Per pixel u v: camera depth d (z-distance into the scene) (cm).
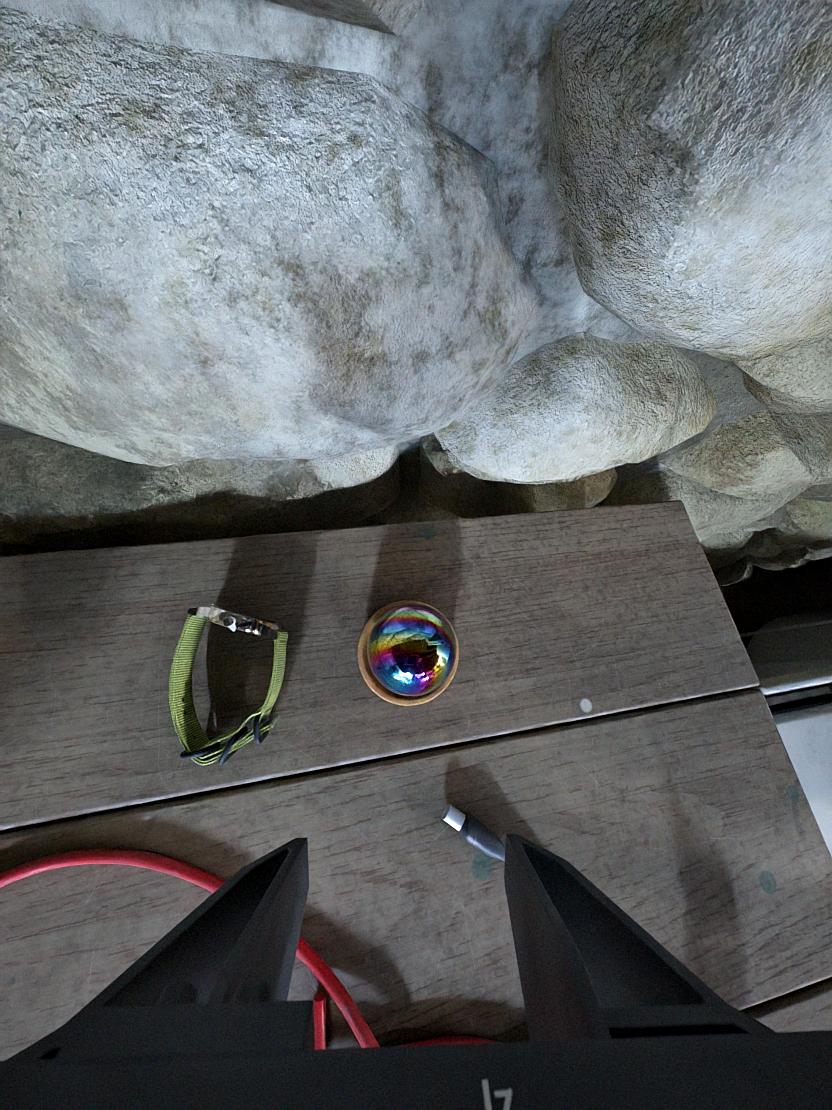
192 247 12.1
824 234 13.8
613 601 27.8
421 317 16.0
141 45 11.5
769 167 11.6
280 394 17.0
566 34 12.1
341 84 12.4
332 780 21.5
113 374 15.1
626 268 16.3
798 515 59.8
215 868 19.4
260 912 6.8
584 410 24.0
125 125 11.0
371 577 26.1
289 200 12.1
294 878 8.4
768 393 29.4
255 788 20.9
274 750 21.7
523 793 22.5
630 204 13.8
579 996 5.4
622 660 26.3
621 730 24.6
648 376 25.3
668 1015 5.9
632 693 25.5
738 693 26.6
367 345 15.6
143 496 26.8
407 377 17.7
